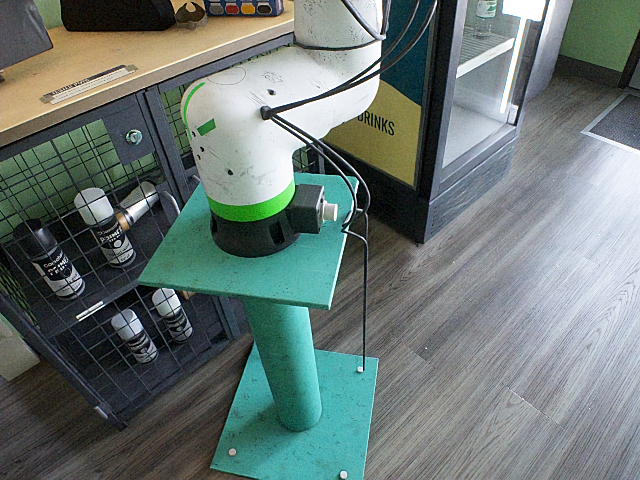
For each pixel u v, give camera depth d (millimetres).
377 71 465
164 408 1255
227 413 1234
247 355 1368
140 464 1142
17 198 1129
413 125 1342
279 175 590
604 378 1228
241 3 898
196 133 527
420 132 1333
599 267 1527
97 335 1350
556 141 2117
